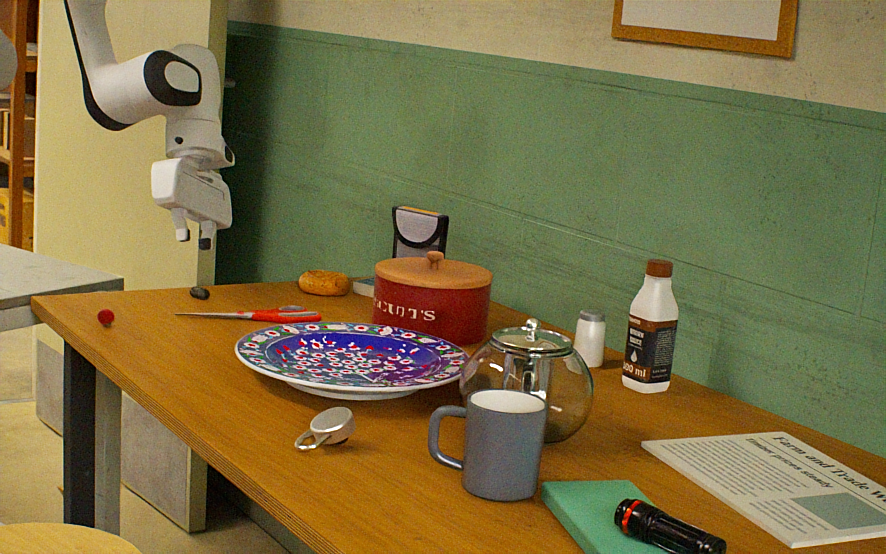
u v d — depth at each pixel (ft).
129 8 9.506
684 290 5.812
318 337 5.613
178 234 6.403
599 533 3.797
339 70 8.316
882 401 4.924
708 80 5.610
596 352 5.813
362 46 8.058
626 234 6.116
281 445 4.499
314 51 8.584
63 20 10.458
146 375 5.150
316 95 8.591
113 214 9.960
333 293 6.742
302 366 5.297
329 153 8.483
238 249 9.747
